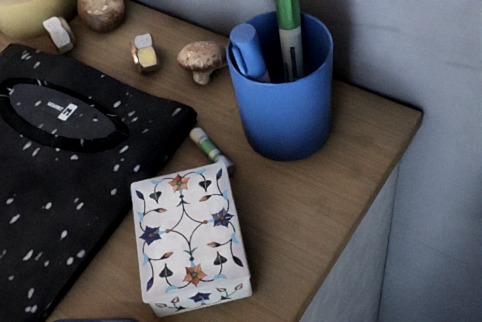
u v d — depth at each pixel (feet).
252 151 1.739
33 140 1.779
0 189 1.691
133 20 2.133
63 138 1.765
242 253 1.424
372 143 1.702
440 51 1.563
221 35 2.035
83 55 2.061
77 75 1.914
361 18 1.637
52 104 1.850
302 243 1.551
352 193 1.617
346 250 1.849
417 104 1.760
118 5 2.070
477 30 1.449
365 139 1.713
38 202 1.656
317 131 1.633
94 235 1.585
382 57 1.701
